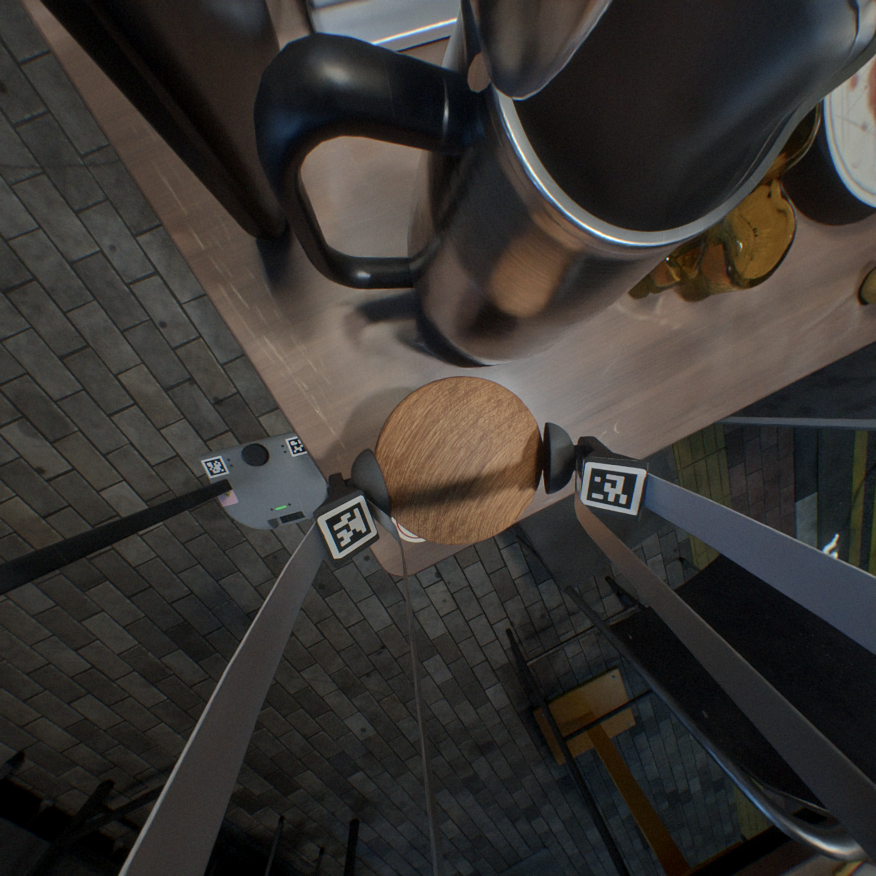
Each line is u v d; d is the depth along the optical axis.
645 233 0.059
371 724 1.218
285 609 0.054
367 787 1.313
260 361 0.146
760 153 0.061
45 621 0.873
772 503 1.288
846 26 0.059
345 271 0.112
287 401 0.154
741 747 0.323
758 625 0.403
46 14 0.105
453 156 0.066
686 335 0.184
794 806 2.200
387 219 0.140
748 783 0.298
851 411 0.566
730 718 0.346
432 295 0.112
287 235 0.135
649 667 0.418
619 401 0.189
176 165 0.122
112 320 0.713
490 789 1.478
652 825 1.046
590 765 1.578
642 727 1.567
